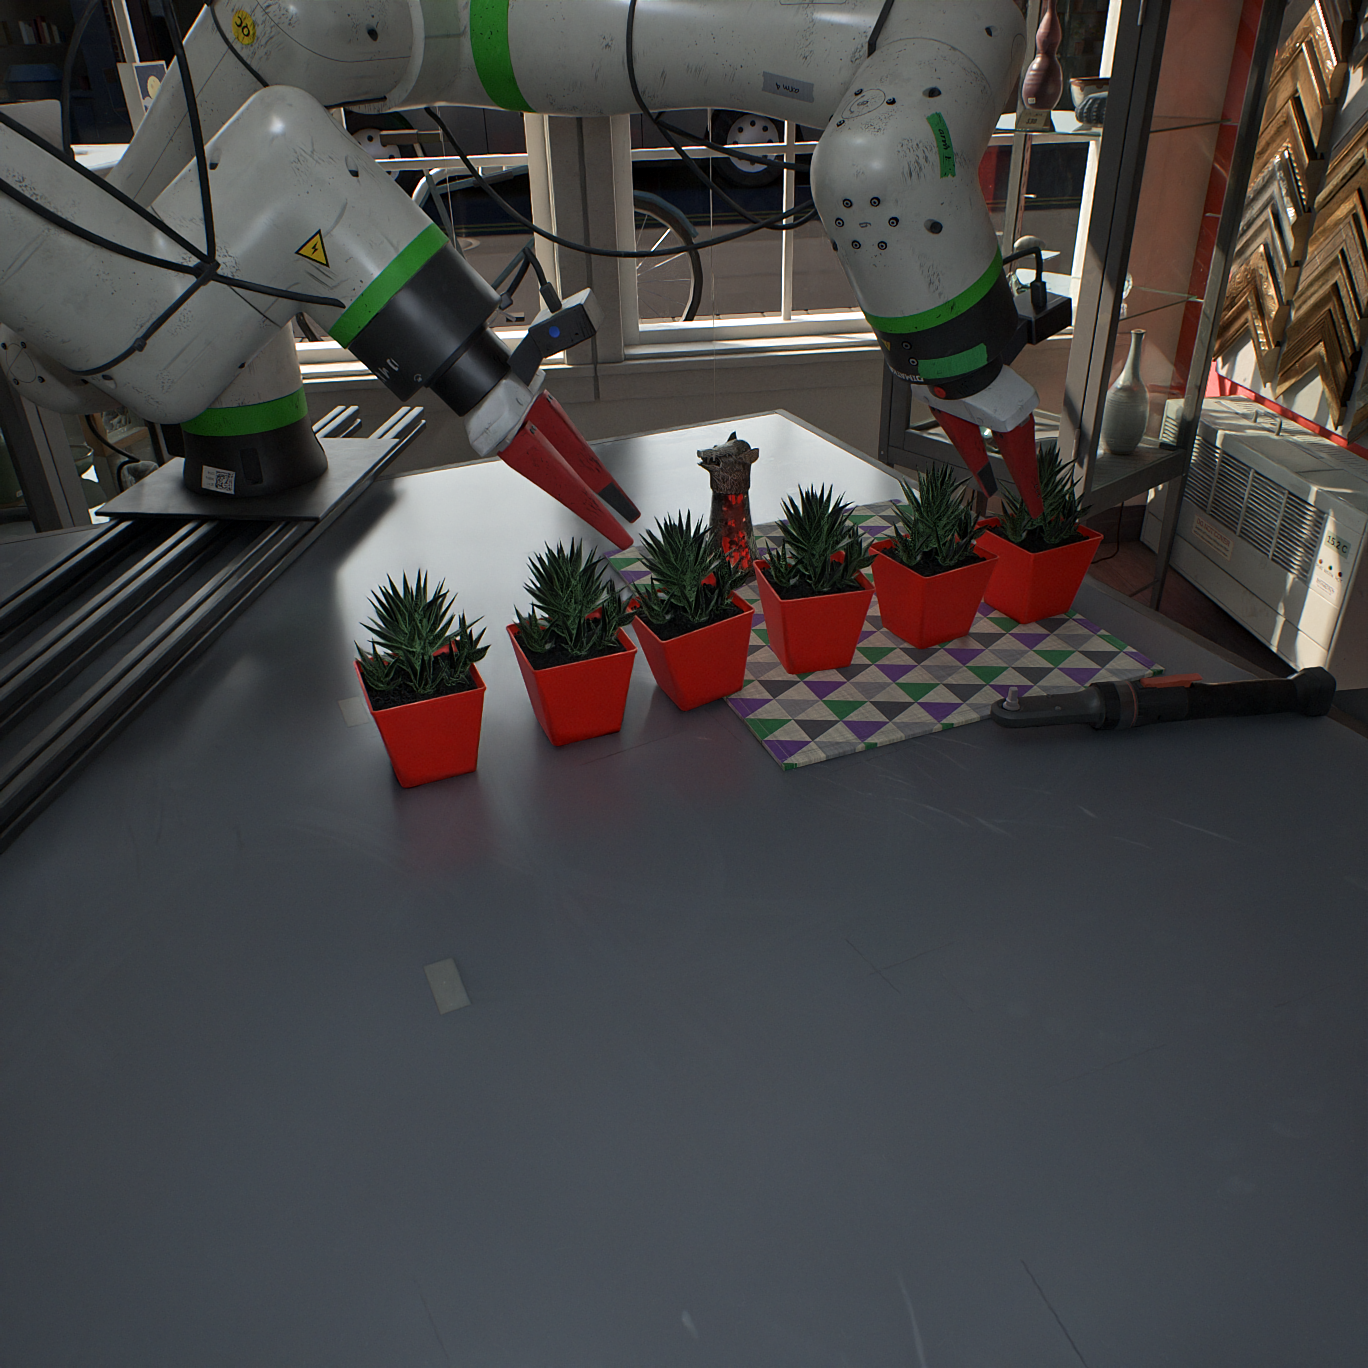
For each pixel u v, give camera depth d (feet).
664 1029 2.032
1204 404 8.704
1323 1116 1.839
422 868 2.436
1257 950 2.162
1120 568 10.207
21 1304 1.624
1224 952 2.160
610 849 2.475
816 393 9.624
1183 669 3.075
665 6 2.763
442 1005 2.096
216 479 4.026
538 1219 1.717
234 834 2.555
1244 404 8.666
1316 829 2.471
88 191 2.173
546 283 2.489
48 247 2.111
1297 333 8.076
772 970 2.150
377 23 2.688
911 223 2.415
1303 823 2.490
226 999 2.123
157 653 3.093
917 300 2.554
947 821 2.529
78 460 7.586
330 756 2.817
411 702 2.588
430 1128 1.864
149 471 7.673
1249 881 2.332
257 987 2.147
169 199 2.316
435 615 2.569
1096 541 3.206
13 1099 1.936
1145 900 2.291
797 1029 2.024
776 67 2.704
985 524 3.334
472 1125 1.866
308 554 3.895
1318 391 7.990
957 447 3.151
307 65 2.595
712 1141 1.828
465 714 2.623
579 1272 1.643
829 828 2.518
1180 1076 1.914
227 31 2.571
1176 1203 1.713
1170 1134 1.817
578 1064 1.969
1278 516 7.626
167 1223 1.728
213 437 3.975
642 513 4.136
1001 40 2.540
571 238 8.715
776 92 2.749
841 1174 1.770
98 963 2.213
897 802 2.594
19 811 2.582
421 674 2.596
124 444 8.302
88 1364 1.548
